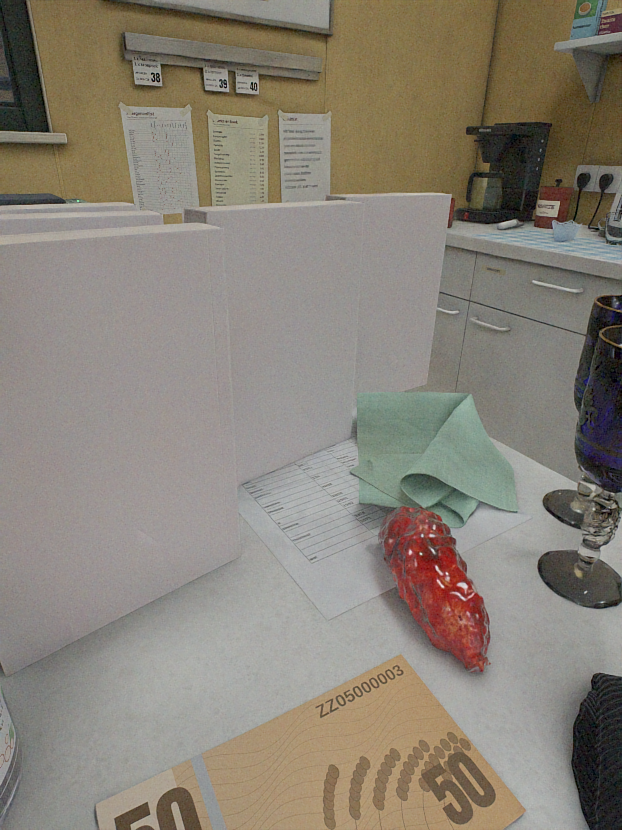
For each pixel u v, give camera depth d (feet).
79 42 4.591
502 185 6.295
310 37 5.636
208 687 0.783
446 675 0.811
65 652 0.832
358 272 1.267
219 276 0.787
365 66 6.096
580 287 4.521
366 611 0.920
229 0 5.051
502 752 0.708
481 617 0.837
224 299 0.807
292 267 1.131
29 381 0.664
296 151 6.035
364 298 1.517
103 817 0.623
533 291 4.912
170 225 0.777
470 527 1.134
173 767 0.677
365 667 0.820
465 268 5.527
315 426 1.362
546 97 6.494
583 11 5.450
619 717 0.705
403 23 6.144
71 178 4.951
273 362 1.190
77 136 4.848
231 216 0.989
